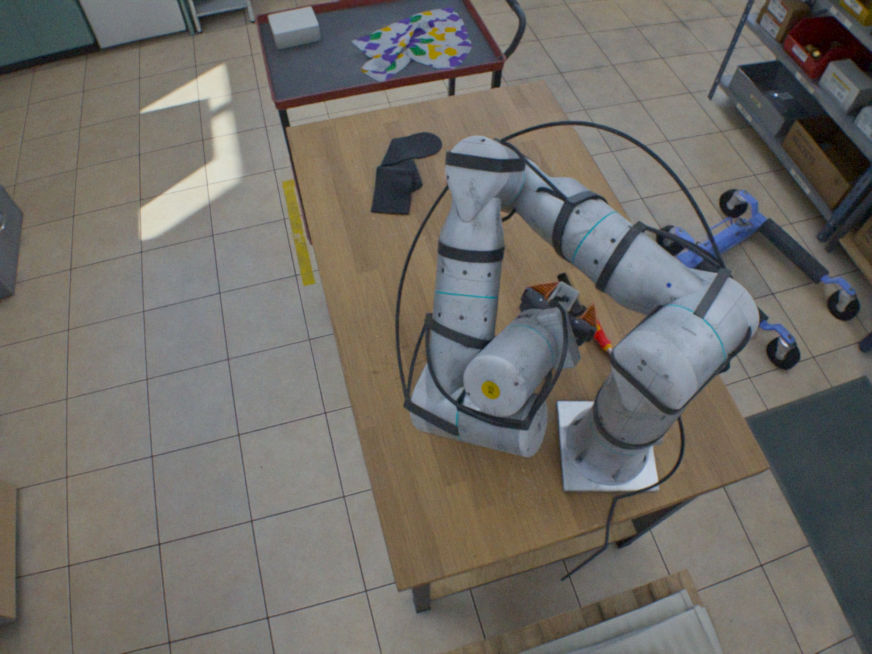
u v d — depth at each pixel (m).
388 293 1.330
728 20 3.327
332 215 1.445
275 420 2.050
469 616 1.734
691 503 1.903
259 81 2.982
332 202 1.467
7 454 1.970
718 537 1.845
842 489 1.913
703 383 0.785
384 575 1.794
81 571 1.779
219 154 2.710
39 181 2.637
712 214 2.538
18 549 1.806
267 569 1.798
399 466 1.130
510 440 0.909
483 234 0.933
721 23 3.306
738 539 1.840
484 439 0.937
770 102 2.575
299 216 2.515
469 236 0.932
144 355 2.175
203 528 1.859
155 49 3.143
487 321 0.957
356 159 1.543
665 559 1.814
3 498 1.766
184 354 2.178
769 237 2.361
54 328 2.233
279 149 2.724
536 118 1.628
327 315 2.266
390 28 1.871
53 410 2.058
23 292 2.319
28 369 2.141
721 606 1.737
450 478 1.119
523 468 1.129
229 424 2.040
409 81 1.716
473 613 1.738
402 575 1.029
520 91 1.687
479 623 1.724
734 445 1.150
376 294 1.329
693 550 1.826
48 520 1.858
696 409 1.190
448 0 1.963
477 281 0.939
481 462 1.135
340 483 1.941
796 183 2.646
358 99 2.903
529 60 3.074
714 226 2.354
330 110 2.861
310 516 1.884
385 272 1.359
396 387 1.214
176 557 1.811
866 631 1.677
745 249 2.442
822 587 1.755
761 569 1.790
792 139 2.509
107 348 2.189
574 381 1.222
